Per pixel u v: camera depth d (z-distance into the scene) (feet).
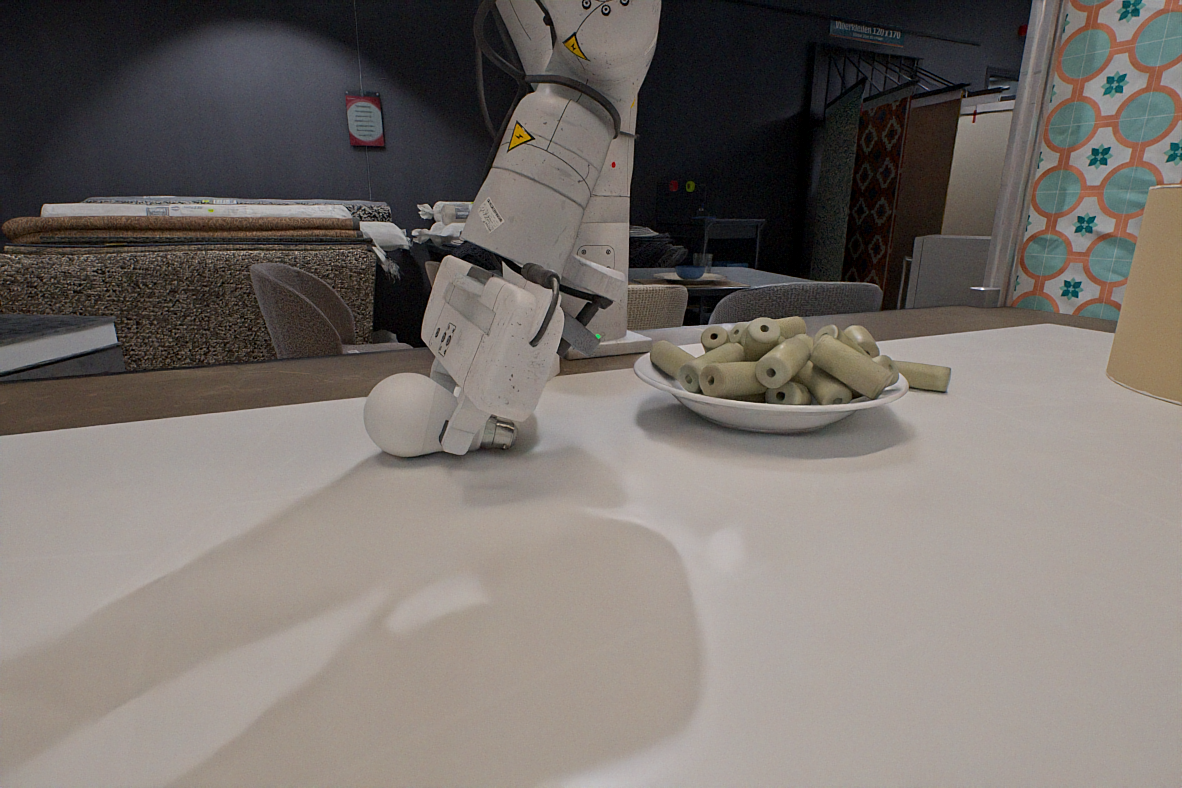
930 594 0.992
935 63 20.339
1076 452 1.589
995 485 1.391
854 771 0.677
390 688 0.787
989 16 20.803
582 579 1.022
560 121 1.338
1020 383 2.229
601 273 1.446
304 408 1.872
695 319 16.224
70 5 11.486
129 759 0.682
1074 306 3.809
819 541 1.148
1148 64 3.366
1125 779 0.670
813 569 1.058
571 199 1.403
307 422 1.751
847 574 1.044
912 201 16.905
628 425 1.754
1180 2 3.223
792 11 17.656
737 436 1.677
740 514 1.247
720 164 17.956
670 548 1.119
